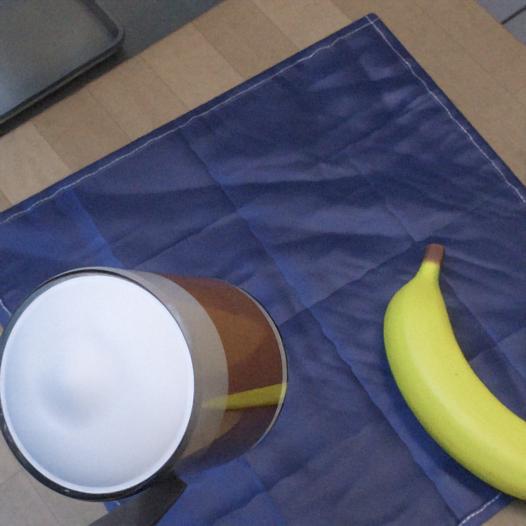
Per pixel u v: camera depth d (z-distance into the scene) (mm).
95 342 388
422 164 733
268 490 639
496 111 751
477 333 680
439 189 724
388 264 701
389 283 695
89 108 758
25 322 404
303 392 666
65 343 392
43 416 394
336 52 773
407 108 752
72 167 738
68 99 762
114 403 385
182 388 384
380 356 675
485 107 752
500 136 742
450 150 737
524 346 676
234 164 735
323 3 793
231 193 726
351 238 710
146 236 713
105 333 387
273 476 643
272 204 722
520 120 747
